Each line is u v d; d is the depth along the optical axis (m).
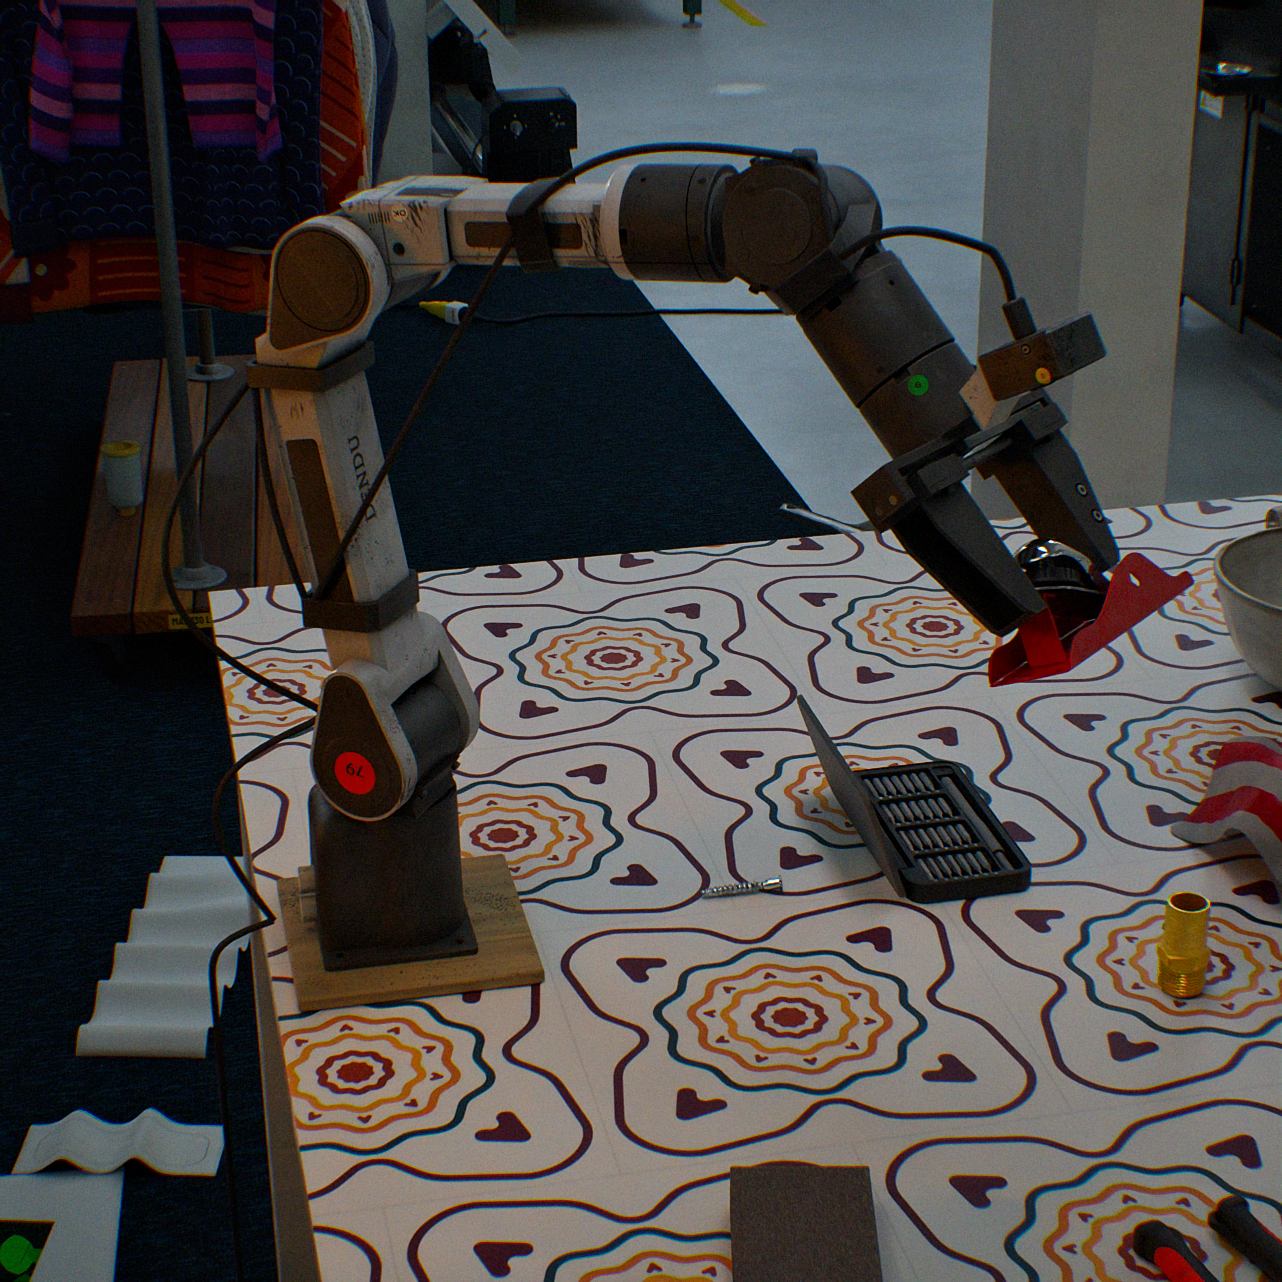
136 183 3.743
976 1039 1.456
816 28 8.135
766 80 7.479
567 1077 1.426
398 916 1.516
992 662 1.241
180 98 3.699
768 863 1.638
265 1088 2.160
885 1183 1.336
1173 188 2.842
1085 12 2.769
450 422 4.892
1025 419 1.275
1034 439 1.272
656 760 1.767
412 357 5.241
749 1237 1.255
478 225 1.327
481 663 1.910
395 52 4.138
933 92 7.325
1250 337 5.025
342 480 1.425
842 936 1.558
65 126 3.677
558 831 1.678
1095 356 1.211
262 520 4.110
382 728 1.450
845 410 4.933
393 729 1.456
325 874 1.501
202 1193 2.742
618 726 1.814
